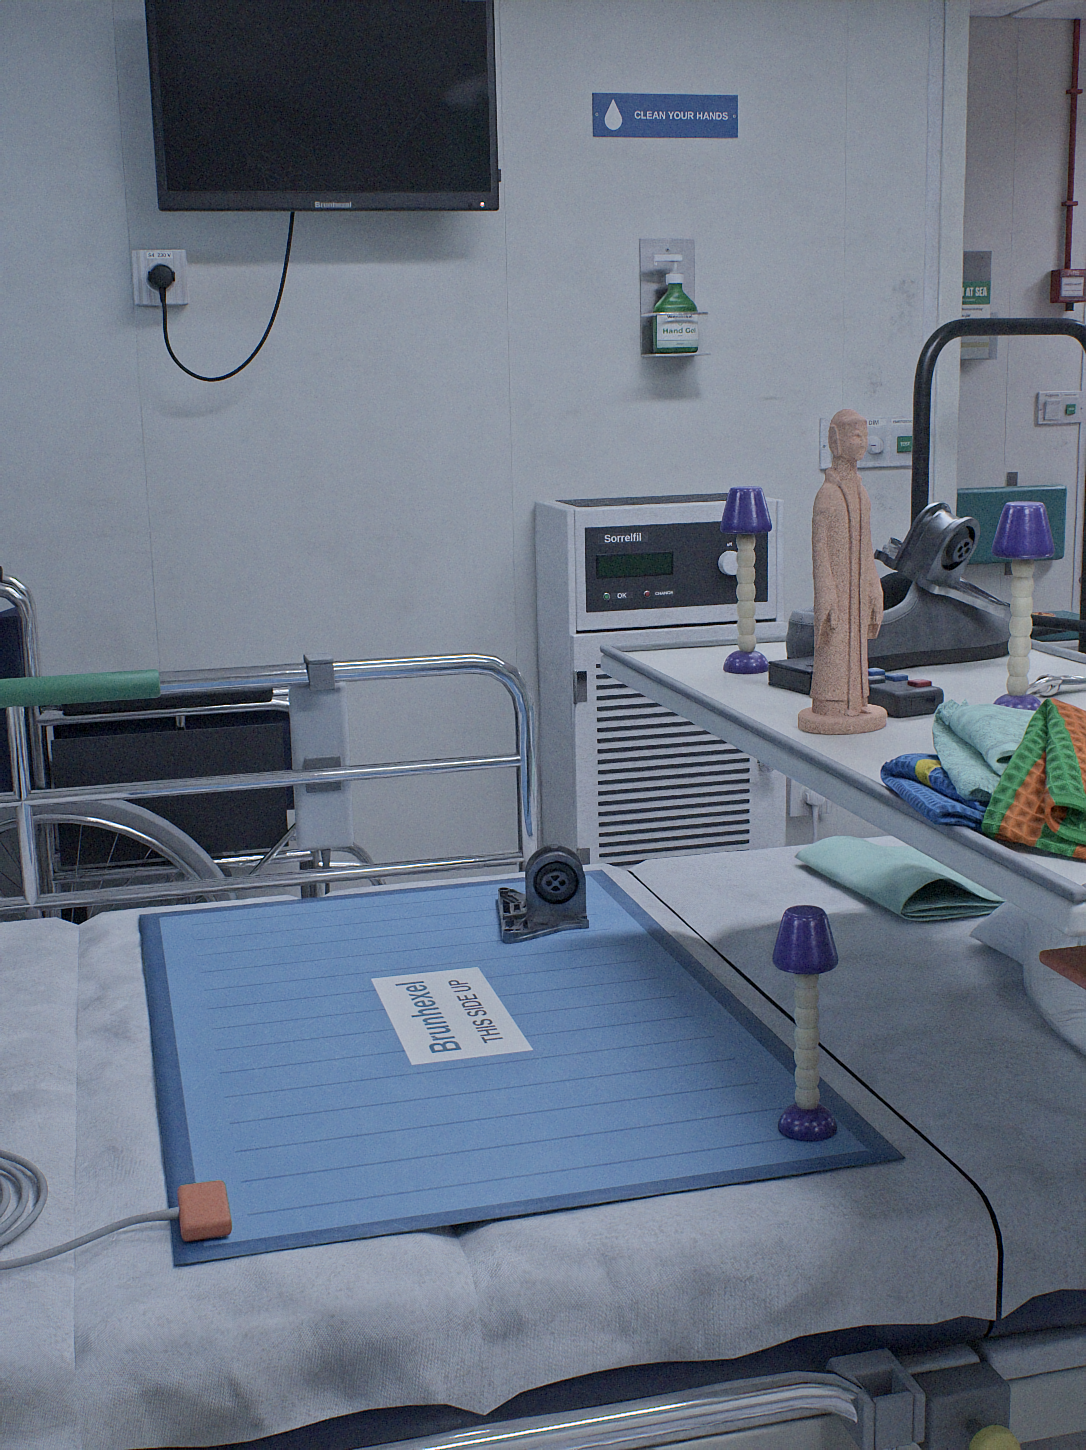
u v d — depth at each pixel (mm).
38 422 2751
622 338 2966
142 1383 1015
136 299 2710
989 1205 1174
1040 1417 1204
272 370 2828
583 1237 1104
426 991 1534
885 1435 1098
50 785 2745
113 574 2827
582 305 2937
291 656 2929
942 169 3044
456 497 2947
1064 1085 1315
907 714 1338
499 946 1649
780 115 2960
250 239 2779
